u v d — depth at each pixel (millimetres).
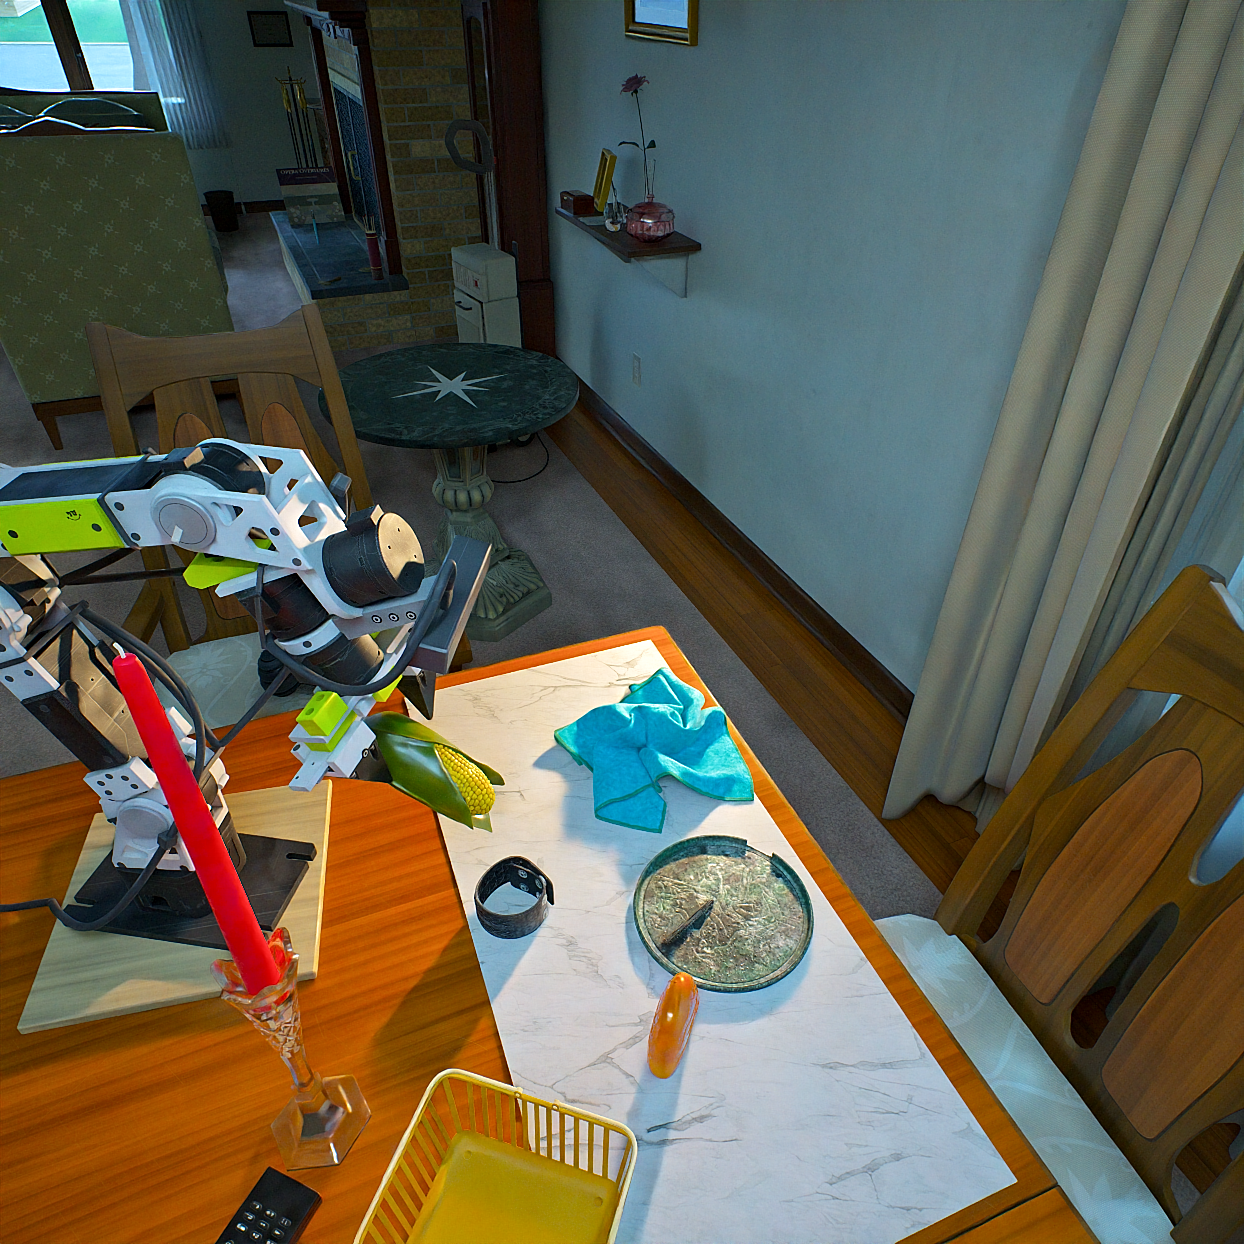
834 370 2169
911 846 1909
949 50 1634
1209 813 865
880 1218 684
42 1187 700
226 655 1635
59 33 5779
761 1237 673
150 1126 736
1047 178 1507
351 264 4437
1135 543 1387
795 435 2396
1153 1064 928
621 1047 788
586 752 1069
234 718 1488
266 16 6026
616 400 3530
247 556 609
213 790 826
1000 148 1580
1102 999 1633
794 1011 816
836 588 2388
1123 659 928
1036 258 1563
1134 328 1153
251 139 6381
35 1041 793
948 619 1522
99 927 810
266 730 1112
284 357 1530
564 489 3182
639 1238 672
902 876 1831
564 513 3041
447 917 895
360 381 2236
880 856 1871
